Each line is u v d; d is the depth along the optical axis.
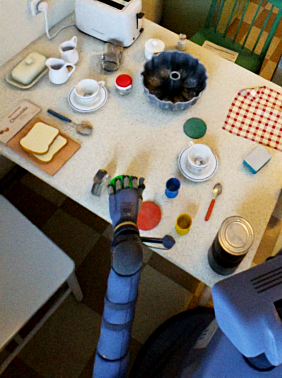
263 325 0.556
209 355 0.696
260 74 2.760
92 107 1.478
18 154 1.324
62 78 1.512
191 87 1.635
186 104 1.497
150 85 1.601
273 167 1.465
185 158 1.410
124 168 1.358
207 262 1.205
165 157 1.413
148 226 1.239
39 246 1.406
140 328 1.662
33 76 1.515
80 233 1.866
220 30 2.776
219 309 0.600
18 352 1.391
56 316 1.637
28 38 1.626
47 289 1.325
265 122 1.589
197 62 1.637
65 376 1.518
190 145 1.419
